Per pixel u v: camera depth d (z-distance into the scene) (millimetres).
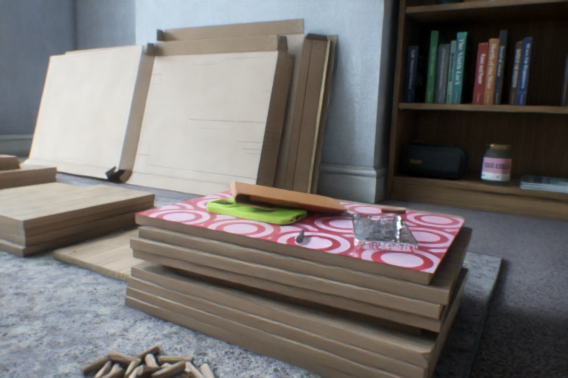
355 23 1458
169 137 1666
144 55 1768
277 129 1480
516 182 1509
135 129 1743
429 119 1727
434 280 476
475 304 702
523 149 1582
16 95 2422
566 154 1521
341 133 1530
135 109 1749
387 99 1556
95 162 1817
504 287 795
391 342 460
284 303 544
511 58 1565
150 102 1741
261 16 1625
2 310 628
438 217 700
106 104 1839
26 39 2437
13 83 2401
